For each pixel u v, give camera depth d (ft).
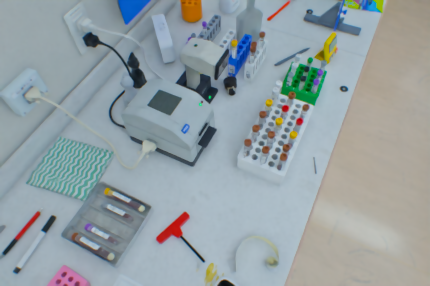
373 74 7.028
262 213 2.509
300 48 3.471
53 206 2.569
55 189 2.613
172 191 2.620
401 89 6.791
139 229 2.398
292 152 2.580
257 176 2.667
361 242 5.137
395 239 5.153
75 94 2.934
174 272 2.291
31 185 2.670
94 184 2.647
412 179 5.698
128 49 3.398
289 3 3.884
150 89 2.603
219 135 2.899
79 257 2.357
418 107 6.534
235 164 2.741
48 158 2.774
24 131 2.657
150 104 2.492
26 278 2.287
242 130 2.923
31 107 2.509
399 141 6.117
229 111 3.039
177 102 2.510
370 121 6.372
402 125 6.309
